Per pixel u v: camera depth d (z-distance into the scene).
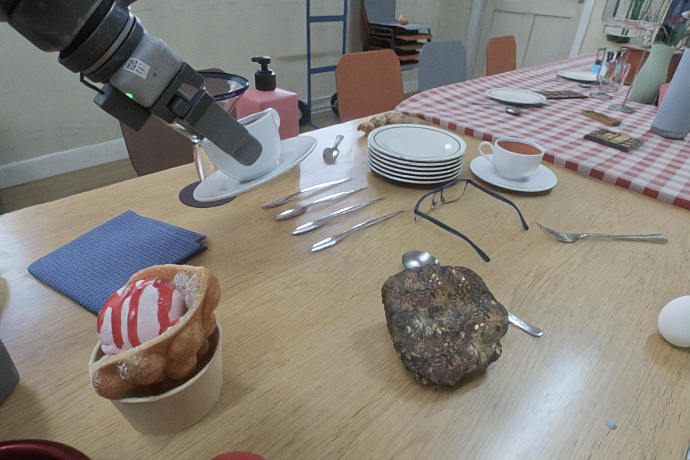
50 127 2.090
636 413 0.317
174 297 0.272
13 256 0.457
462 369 0.324
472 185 0.664
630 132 0.945
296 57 2.969
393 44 2.851
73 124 2.159
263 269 0.457
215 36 2.489
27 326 0.370
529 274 0.468
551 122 0.982
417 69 4.011
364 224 0.535
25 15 0.246
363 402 0.319
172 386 0.277
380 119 0.833
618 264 0.491
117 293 0.265
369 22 3.071
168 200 0.583
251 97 0.616
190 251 0.465
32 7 0.247
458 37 3.794
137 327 0.248
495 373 0.347
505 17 3.488
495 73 2.159
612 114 1.075
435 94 1.118
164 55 0.293
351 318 0.397
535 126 0.947
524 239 0.531
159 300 0.261
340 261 0.475
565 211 0.601
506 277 0.461
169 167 1.107
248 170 0.399
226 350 0.357
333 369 0.345
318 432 0.296
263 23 2.671
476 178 0.688
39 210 0.546
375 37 2.950
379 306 0.413
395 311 0.345
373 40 3.136
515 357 0.363
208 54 2.508
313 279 0.445
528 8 3.308
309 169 0.692
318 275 0.452
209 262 0.464
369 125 0.835
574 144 0.846
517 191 0.652
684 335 0.357
